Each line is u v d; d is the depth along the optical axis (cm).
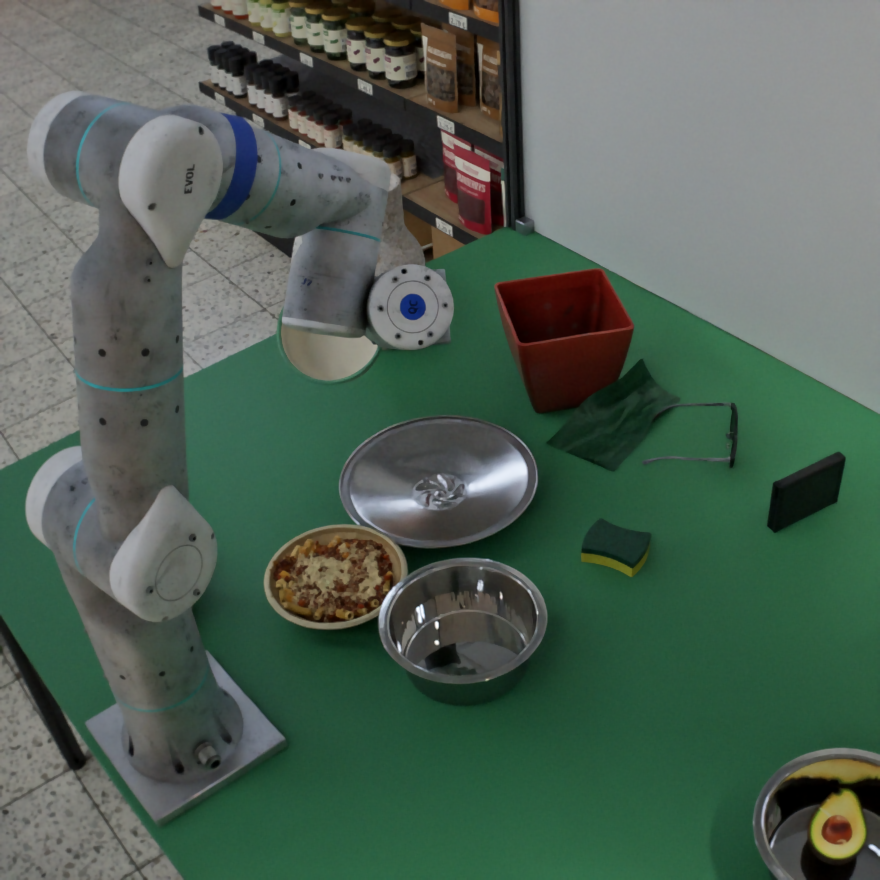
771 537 168.9
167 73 518.4
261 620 155.7
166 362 101.7
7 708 225.9
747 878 123.7
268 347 208.9
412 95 299.3
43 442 298.9
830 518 171.9
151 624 119.0
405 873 124.5
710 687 146.6
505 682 143.6
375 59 304.2
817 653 150.8
